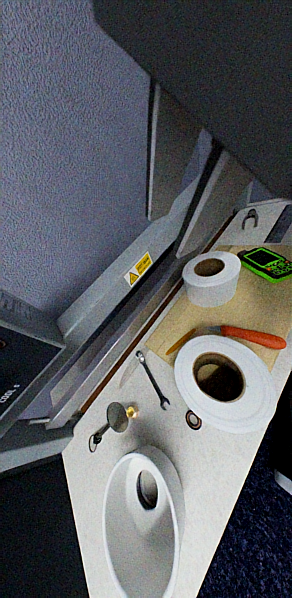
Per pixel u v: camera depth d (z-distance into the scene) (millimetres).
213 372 309
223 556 584
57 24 263
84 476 307
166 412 307
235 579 547
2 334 148
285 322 301
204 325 384
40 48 260
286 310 314
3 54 238
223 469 225
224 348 238
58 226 380
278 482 563
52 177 336
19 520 438
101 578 218
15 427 290
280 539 552
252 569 543
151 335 446
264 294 358
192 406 212
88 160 372
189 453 253
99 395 408
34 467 569
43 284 407
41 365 192
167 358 377
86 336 267
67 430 369
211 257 385
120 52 337
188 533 206
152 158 64
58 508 521
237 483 211
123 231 523
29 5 238
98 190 415
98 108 347
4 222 310
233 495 207
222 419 189
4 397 174
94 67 316
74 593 399
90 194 404
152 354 406
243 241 504
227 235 566
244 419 180
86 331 263
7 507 442
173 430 283
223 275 330
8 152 279
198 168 676
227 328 331
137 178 483
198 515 211
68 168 350
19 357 168
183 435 271
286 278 346
